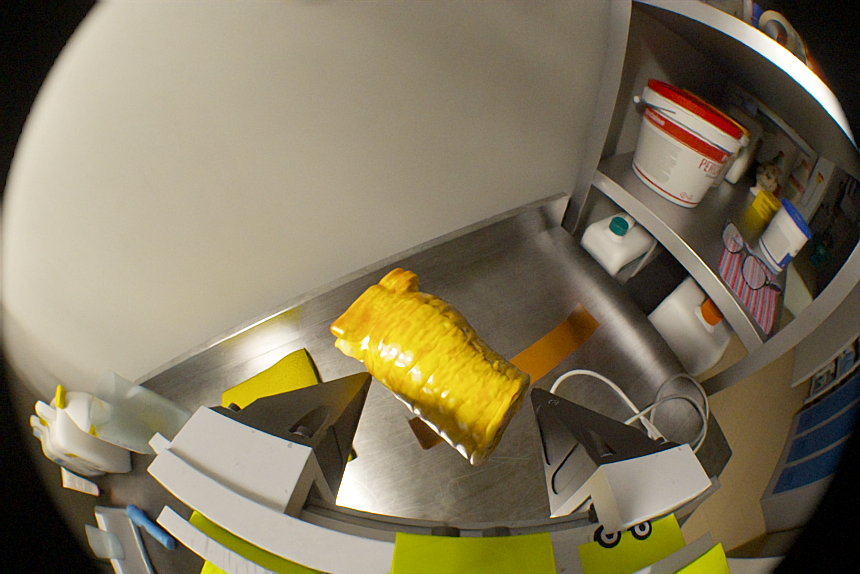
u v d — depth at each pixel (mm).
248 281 322
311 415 76
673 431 265
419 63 221
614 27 212
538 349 377
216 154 190
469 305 431
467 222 446
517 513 246
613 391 323
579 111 351
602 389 328
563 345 376
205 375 360
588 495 55
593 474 57
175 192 186
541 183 452
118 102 77
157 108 116
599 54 268
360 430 326
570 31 228
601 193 574
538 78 281
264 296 356
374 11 159
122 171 125
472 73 250
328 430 70
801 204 942
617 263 528
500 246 484
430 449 308
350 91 216
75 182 77
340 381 106
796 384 606
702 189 304
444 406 100
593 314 401
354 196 315
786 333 136
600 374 337
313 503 53
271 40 140
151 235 193
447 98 266
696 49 256
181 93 124
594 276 445
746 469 562
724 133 201
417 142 297
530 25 214
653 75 325
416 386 104
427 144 305
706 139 231
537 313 413
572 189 508
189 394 349
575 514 53
